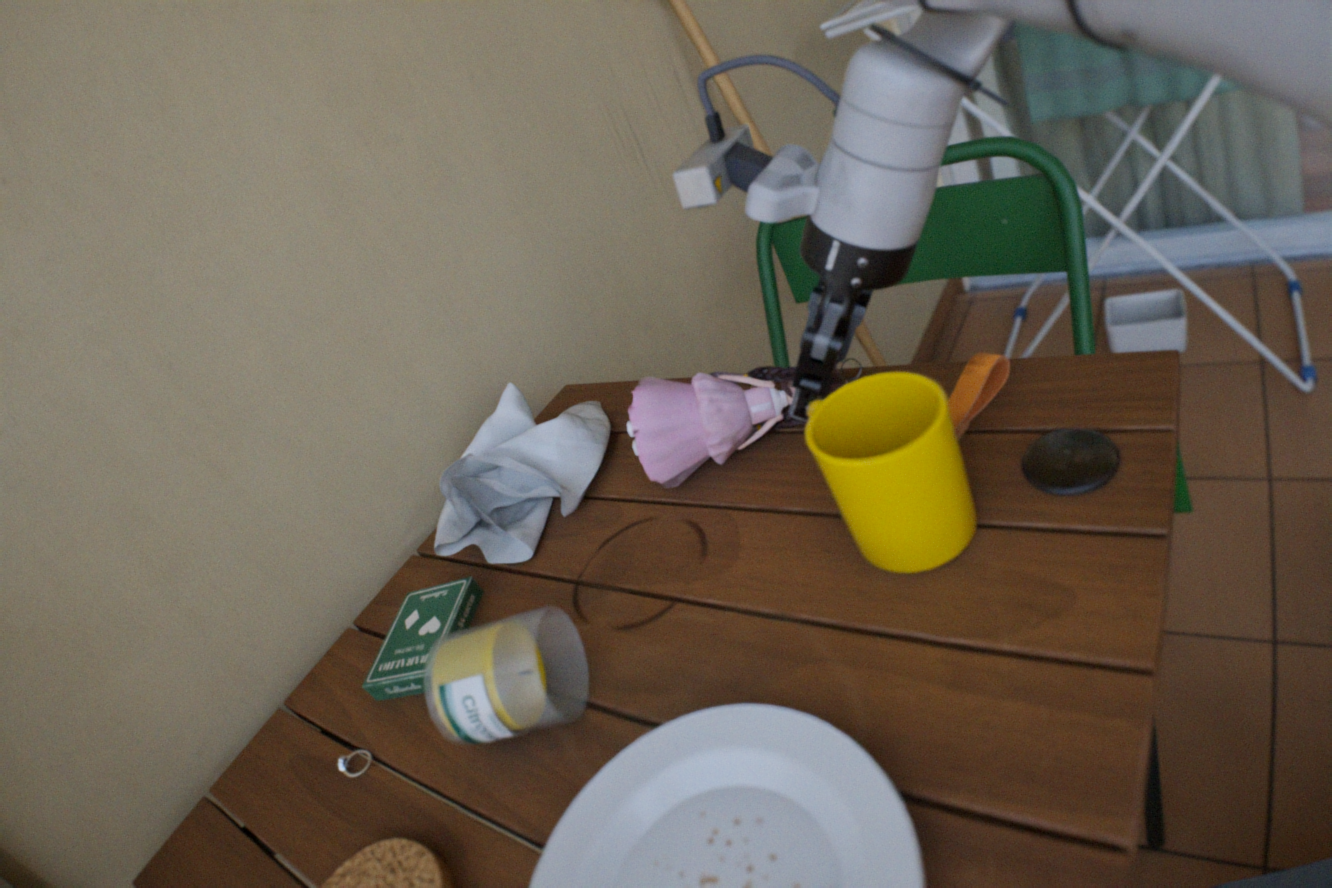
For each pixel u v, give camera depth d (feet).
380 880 1.269
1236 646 3.288
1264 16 0.654
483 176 2.628
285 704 1.913
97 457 1.674
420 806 1.453
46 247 1.587
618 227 3.185
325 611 2.131
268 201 2.026
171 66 1.807
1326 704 2.889
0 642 1.480
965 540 1.401
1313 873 1.753
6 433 1.518
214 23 1.891
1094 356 1.696
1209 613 3.479
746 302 3.972
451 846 1.345
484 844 1.321
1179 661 3.364
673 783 1.231
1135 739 1.010
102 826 1.612
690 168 1.526
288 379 2.068
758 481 1.847
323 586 2.130
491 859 1.289
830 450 1.472
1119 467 1.413
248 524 1.966
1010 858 0.959
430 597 1.921
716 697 1.385
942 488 1.315
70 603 1.609
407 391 2.372
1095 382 1.627
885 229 1.485
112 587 1.687
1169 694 3.265
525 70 2.790
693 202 1.560
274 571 2.017
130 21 1.717
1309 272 5.016
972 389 1.703
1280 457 3.972
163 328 1.805
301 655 2.066
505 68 2.713
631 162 3.263
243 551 1.952
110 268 1.703
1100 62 4.403
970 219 2.802
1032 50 4.597
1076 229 2.485
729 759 1.218
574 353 2.960
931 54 1.326
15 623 1.510
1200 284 5.449
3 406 1.514
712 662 1.456
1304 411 4.133
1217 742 3.000
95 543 1.662
